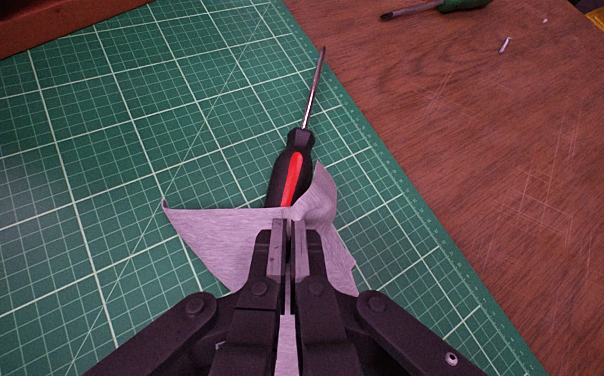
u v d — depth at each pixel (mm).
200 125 196
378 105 243
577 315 197
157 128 189
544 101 294
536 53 331
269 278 82
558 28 368
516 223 220
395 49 280
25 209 153
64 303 139
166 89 203
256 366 54
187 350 65
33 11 181
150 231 161
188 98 203
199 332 66
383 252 184
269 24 254
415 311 172
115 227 158
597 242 228
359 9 296
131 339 63
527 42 337
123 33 216
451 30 315
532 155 256
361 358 77
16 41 185
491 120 265
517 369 170
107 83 195
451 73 282
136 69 205
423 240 194
